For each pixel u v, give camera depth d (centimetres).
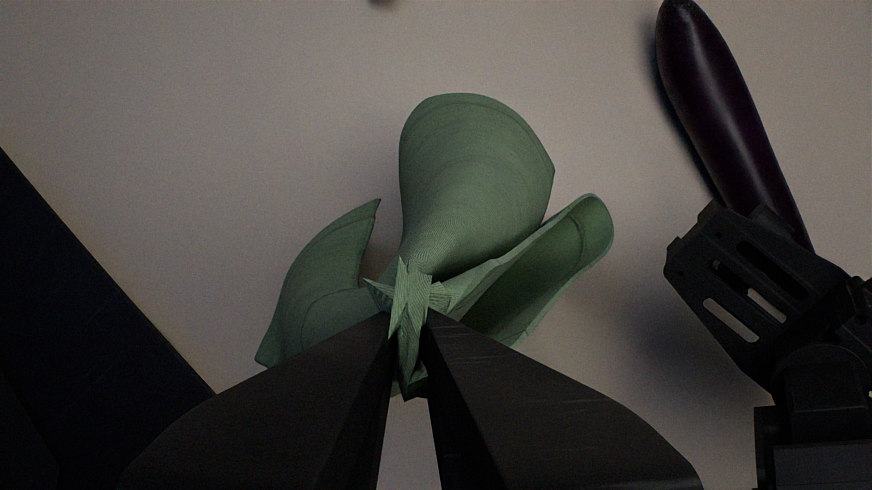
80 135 47.4
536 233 25.9
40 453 41.9
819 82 48.9
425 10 48.3
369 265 47.5
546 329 47.7
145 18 47.8
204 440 8.0
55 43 47.6
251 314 47.2
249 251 47.3
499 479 7.5
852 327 28.5
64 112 47.4
